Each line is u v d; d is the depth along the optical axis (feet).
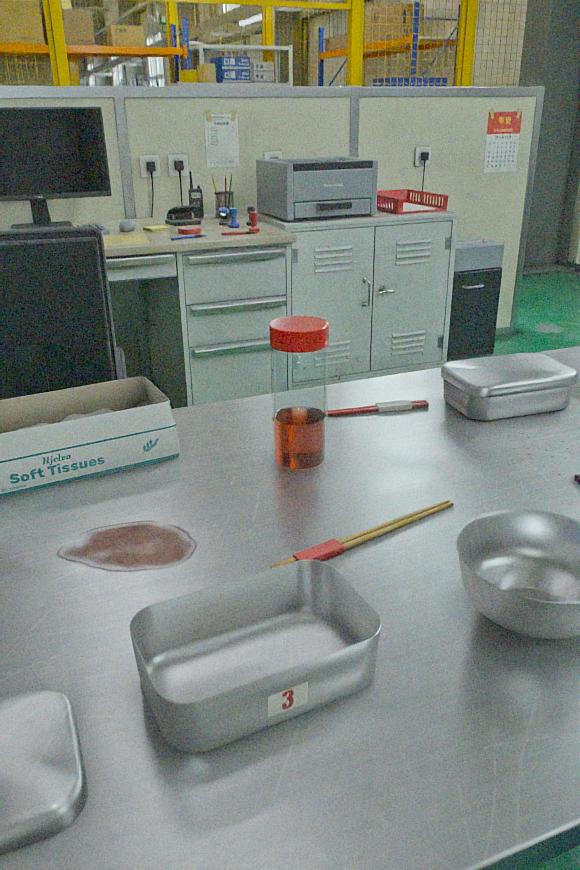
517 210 12.290
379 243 9.684
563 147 17.442
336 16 27.588
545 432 3.103
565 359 4.012
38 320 5.792
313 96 10.235
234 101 9.868
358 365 10.286
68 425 2.659
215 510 2.523
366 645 1.645
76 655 1.851
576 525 2.045
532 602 1.728
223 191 9.888
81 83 86.369
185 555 2.263
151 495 2.628
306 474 2.767
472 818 1.411
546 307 14.887
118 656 1.846
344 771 1.515
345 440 3.051
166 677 1.770
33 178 8.671
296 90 10.114
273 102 10.072
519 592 2.056
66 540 2.355
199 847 1.361
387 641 1.886
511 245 12.514
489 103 11.338
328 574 1.926
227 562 2.228
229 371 8.741
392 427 3.171
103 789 1.481
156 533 2.384
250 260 8.313
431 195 10.415
